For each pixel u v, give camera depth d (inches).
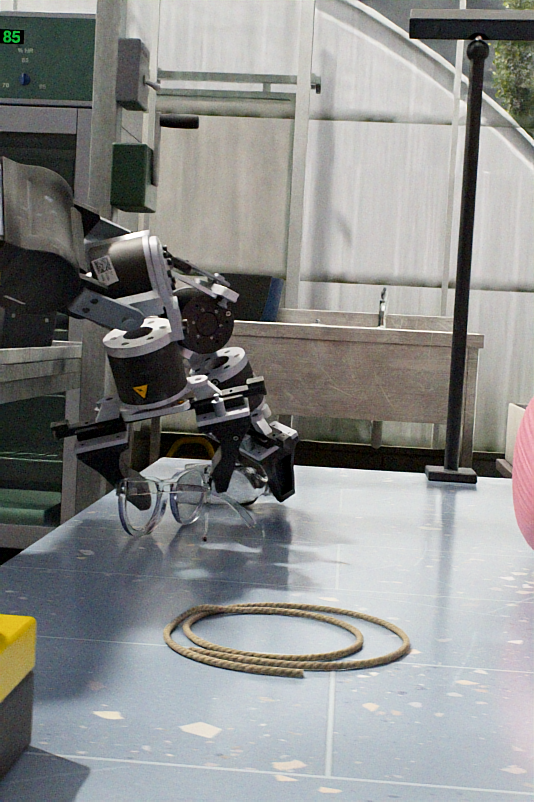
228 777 17.34
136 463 174.06
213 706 20.53
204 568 32.09
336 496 47.46
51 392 86.78
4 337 89.41
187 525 38.77
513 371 222.51
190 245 225.03
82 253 31.95
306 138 169.02
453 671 23.47
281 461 42.29
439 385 144.81
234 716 20.06
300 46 168.30
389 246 223.05
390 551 36.07
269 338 146.24
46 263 30.39
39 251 30.00
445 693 22.00
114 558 32.79
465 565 34.49
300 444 171.81
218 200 224.05
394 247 222.98
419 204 222.09
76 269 30.78
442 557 35.55
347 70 221.70
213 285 40.23
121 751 18.16
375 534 38.98
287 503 44.84
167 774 17.33
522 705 21.52
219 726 19.52
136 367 33.85
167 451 173.55
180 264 40.06
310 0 167.78
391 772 17.88
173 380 34.44
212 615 26.95
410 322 168.04
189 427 227.21
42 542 34.54
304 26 168.08
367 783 17.40
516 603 29.86
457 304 54.56
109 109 85.44
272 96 220.78
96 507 41.47
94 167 85.79
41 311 31.84
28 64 142.49
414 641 25.61
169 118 85.56
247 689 21.59
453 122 167.78
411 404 145.24
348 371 145.66
